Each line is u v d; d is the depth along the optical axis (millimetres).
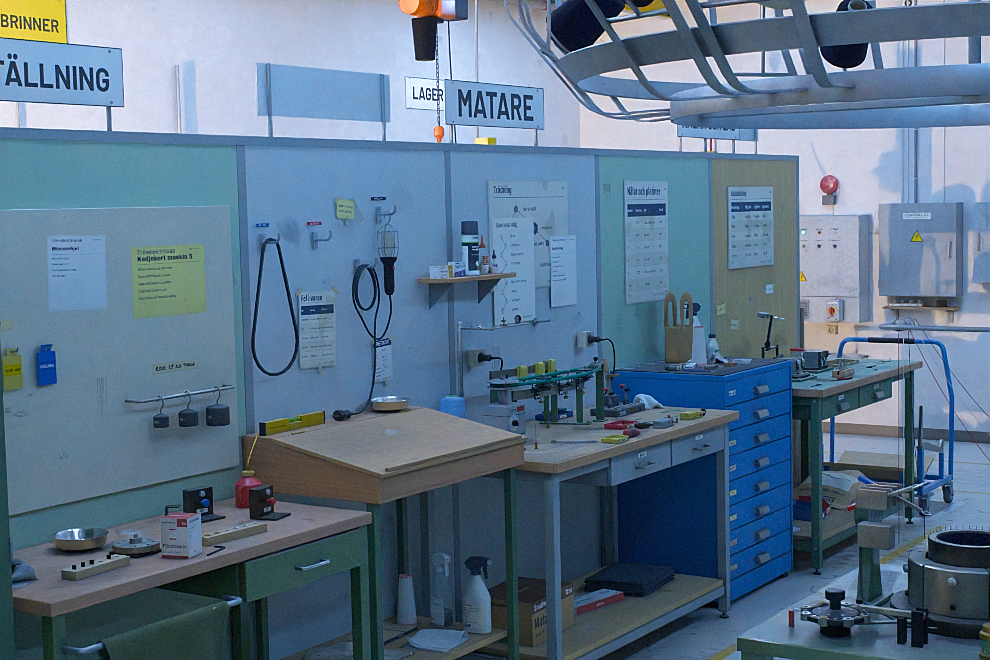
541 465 5293
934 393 11112
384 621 5462
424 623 5424
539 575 6426
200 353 4718
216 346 4775
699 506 6662
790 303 8536
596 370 6106
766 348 7552
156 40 8693
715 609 6656
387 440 4977
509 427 5626
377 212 5442
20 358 4134
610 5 3354
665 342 7088
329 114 5289
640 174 7061
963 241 10909
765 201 8204
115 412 4440
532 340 6332
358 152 5362
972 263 10886
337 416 5162
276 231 5022
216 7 9081
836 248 11206
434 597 5367
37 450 4211
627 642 5795
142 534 4340
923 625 2950
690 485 6678
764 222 8200
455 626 5376
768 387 6939
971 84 2499
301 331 5125
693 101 2911
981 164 10796
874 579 3256
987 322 10860
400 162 5562
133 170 4502
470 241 5771
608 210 6825
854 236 11123
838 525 7504
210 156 4762
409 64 10651
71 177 4311
